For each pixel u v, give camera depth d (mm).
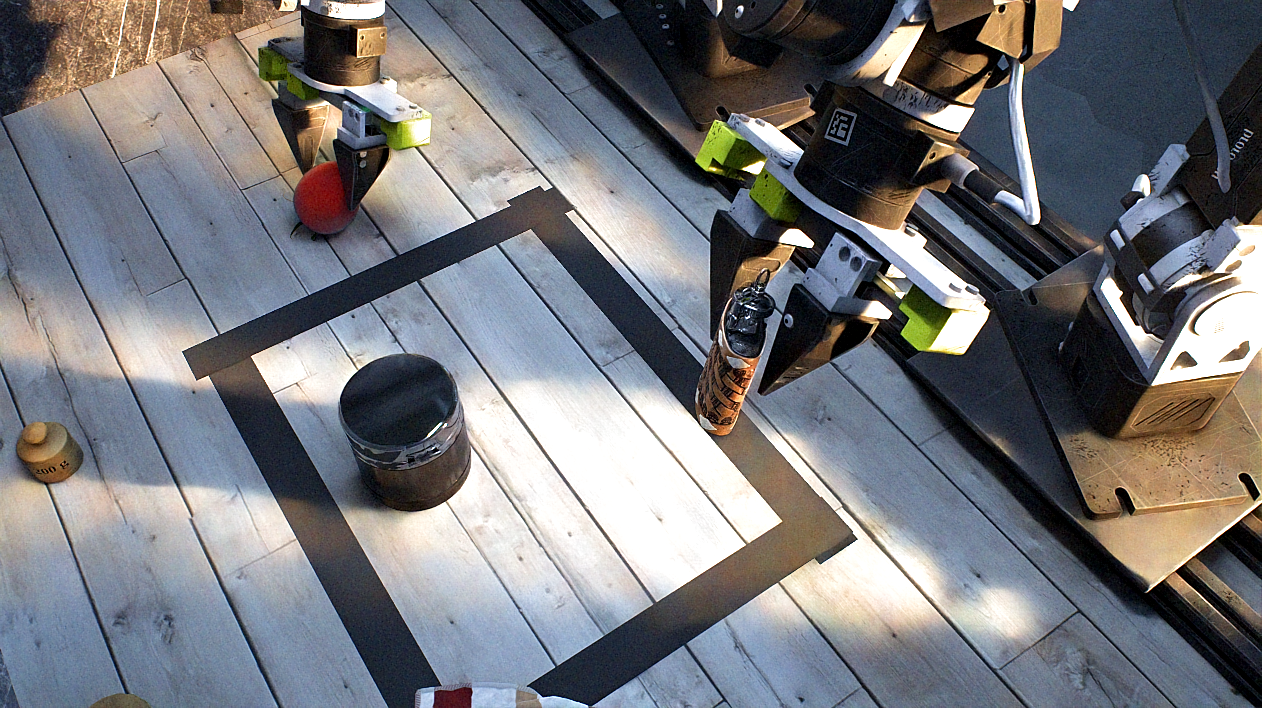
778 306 813
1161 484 665
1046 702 628
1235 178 550
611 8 1047
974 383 724
